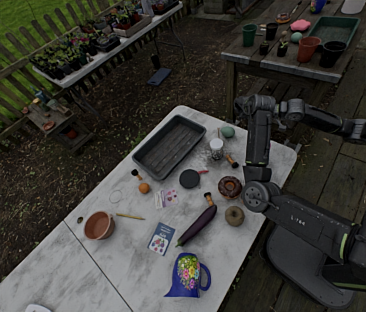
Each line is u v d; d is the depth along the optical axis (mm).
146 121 2241
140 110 2381
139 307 623
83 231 740
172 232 740
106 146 2128
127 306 632
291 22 1388
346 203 1340
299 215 428
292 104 704
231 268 638
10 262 1554
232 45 1357
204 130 946
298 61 1112
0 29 6091
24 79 3539
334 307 879
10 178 2119
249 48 1293
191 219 757
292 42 1237
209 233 714
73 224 842
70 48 1849
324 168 1514
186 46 3128
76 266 736
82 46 1848
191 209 781
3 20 6824
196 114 1101
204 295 609
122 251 736
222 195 771
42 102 1901
